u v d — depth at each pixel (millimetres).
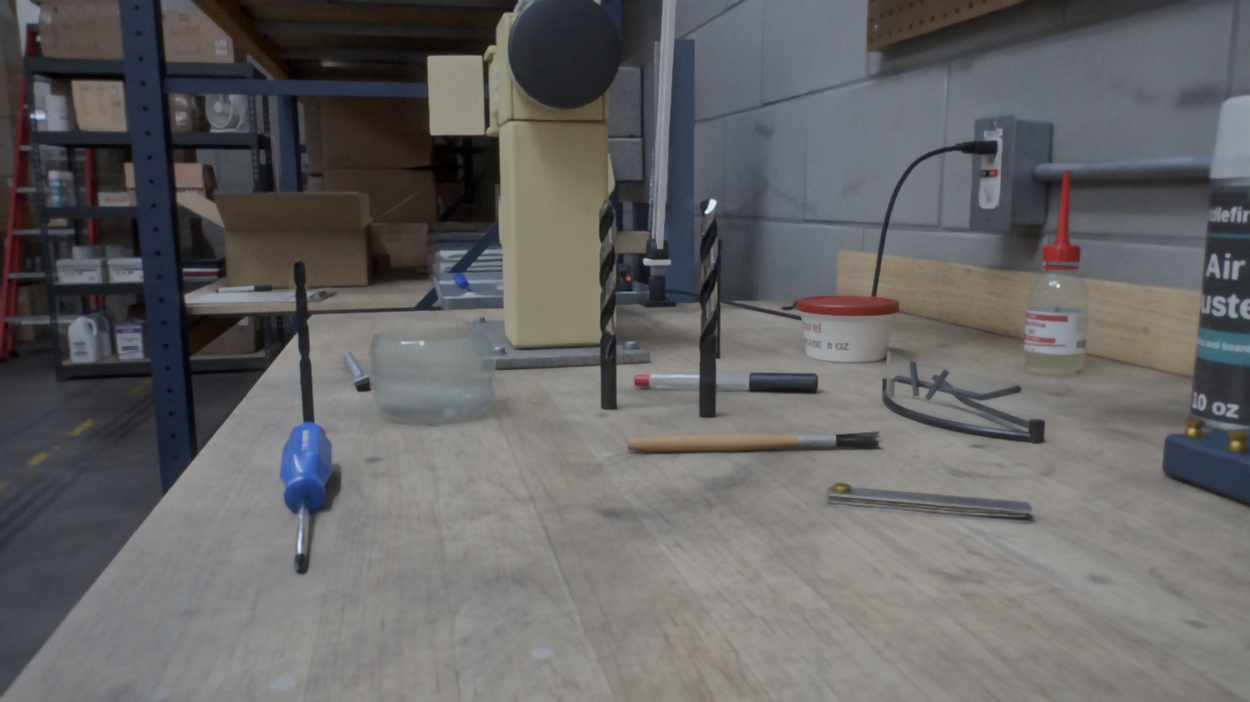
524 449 555
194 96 5627
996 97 1031
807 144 1517
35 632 2329
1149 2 816
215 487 485
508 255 849
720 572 371
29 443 4156
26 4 8770
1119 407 656
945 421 596
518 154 817
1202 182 770
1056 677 289
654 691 282
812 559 384
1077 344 760
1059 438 573
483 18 3423
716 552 392
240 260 2499
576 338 854
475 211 4936
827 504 451
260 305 2174
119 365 5643
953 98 1111
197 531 421
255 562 384
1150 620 327
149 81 1972
